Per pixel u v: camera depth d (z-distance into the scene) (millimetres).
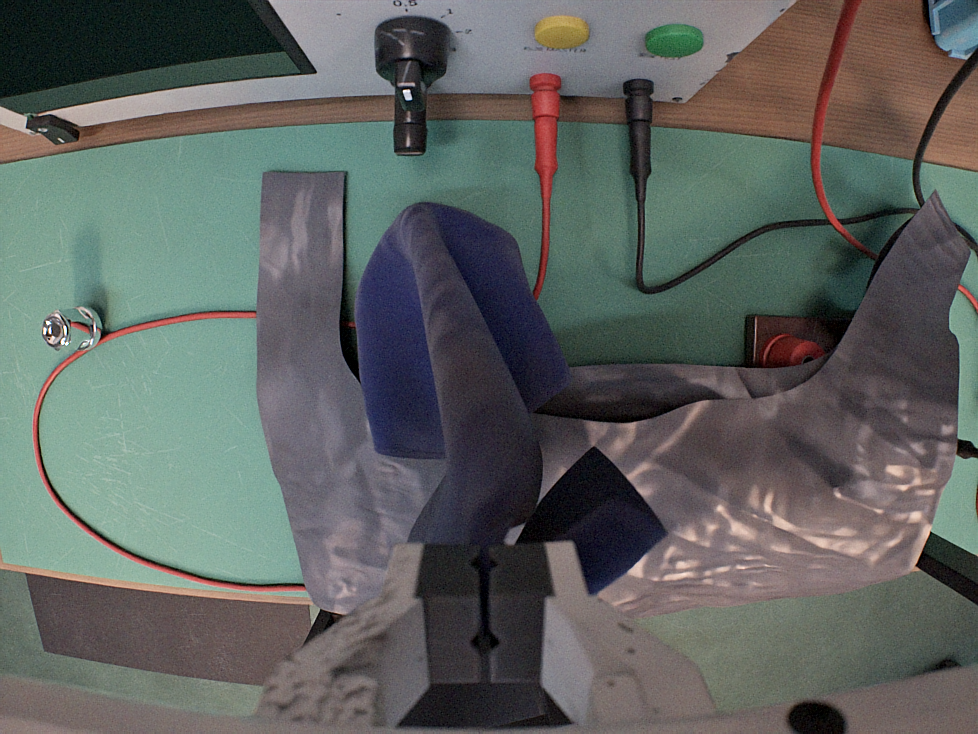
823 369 220
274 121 267
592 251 276
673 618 1137
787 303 281
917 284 224
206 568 292
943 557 193
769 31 265
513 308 252
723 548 252
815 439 215
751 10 159
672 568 265
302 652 65
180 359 278
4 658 1133
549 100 231
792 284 279
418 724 808
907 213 274
